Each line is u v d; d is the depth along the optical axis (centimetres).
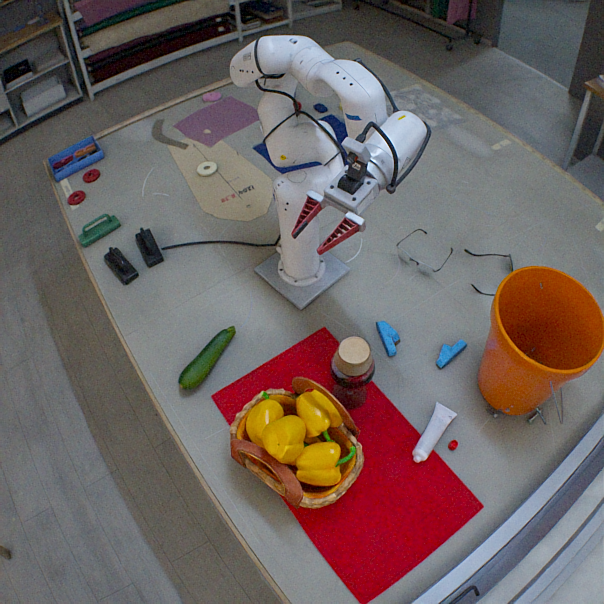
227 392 111.1
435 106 182.9
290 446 82.7
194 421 107.3
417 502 94.0
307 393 91.9
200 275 132.8
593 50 322.8
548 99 362.3
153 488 184.3
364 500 95.0
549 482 90.8
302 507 94.6
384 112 77.4
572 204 147.6
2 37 312.4
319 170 106.9
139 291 130.3
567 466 92.5
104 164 167.5
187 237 141.8
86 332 231.5
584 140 284.3
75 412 204.9
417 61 395.4
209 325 122.9
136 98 372.3
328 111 180.6
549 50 436.0
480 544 84.9
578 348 95.1
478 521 90.6
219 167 161.0
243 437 96.3
